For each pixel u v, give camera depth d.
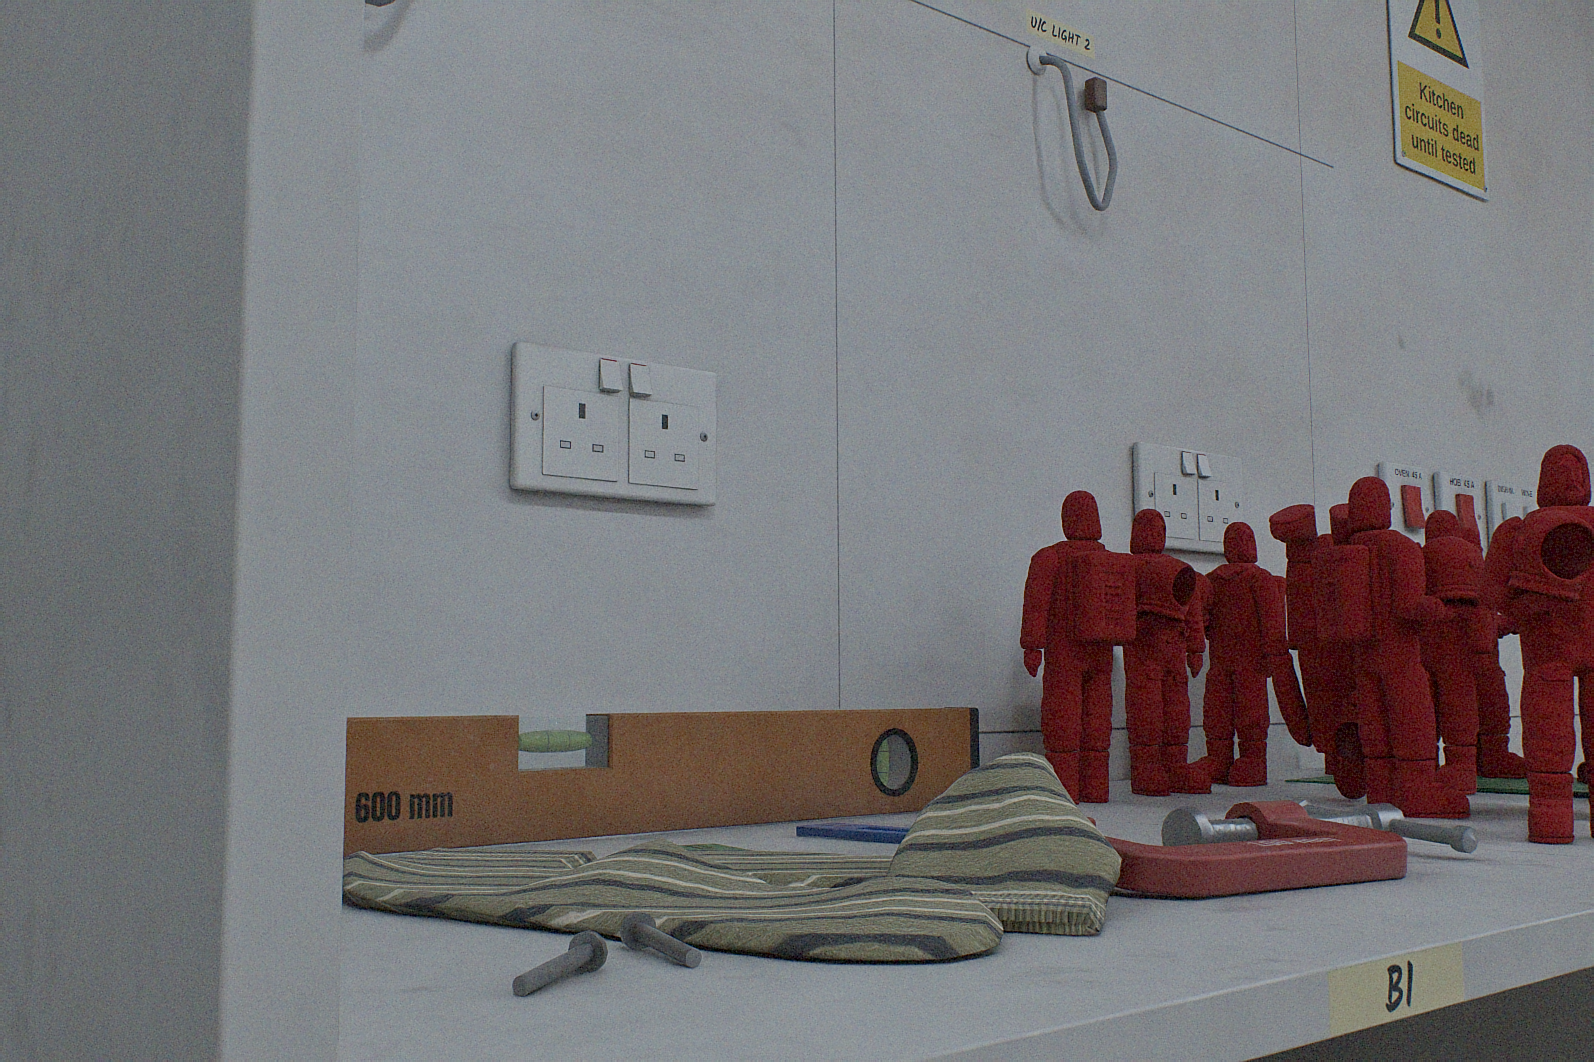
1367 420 1.523
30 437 0.312
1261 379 1.407
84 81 0.298
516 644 0.888
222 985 0.217
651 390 0.945
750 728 0.818
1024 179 1.215
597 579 0.927
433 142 0.881
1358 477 1.503
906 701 1.085
